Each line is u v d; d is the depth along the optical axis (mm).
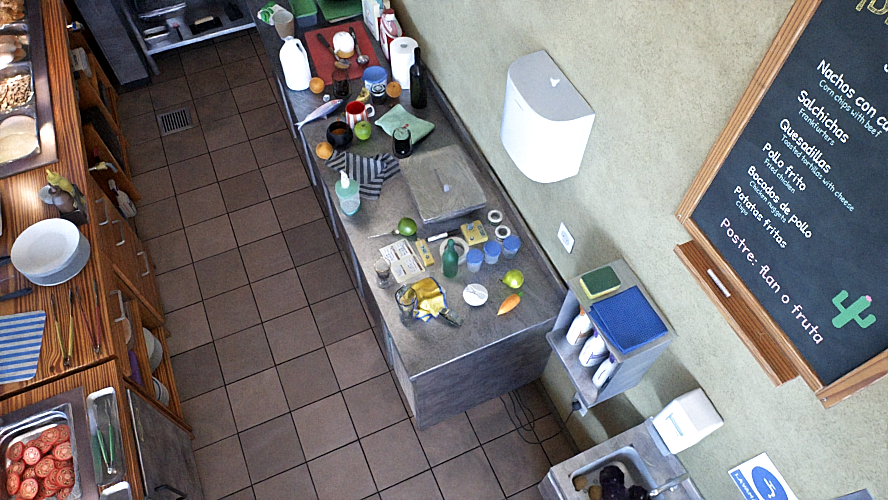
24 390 1964
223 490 2632
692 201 1299
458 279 2238
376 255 2291
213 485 2642
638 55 1332
